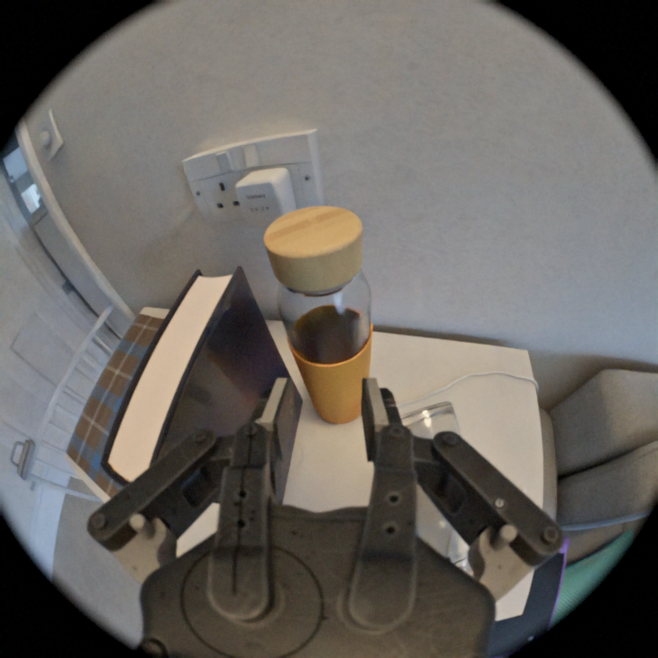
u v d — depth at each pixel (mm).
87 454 275
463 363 322
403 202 230
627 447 182
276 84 153
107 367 382
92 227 338
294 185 211
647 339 210
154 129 191
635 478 123
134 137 196
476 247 244
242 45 117
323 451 276
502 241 227
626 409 199
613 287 194
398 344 355
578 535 278
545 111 102
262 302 417
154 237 340
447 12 64
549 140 122
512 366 306
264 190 184
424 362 332
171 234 329
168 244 348
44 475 674
